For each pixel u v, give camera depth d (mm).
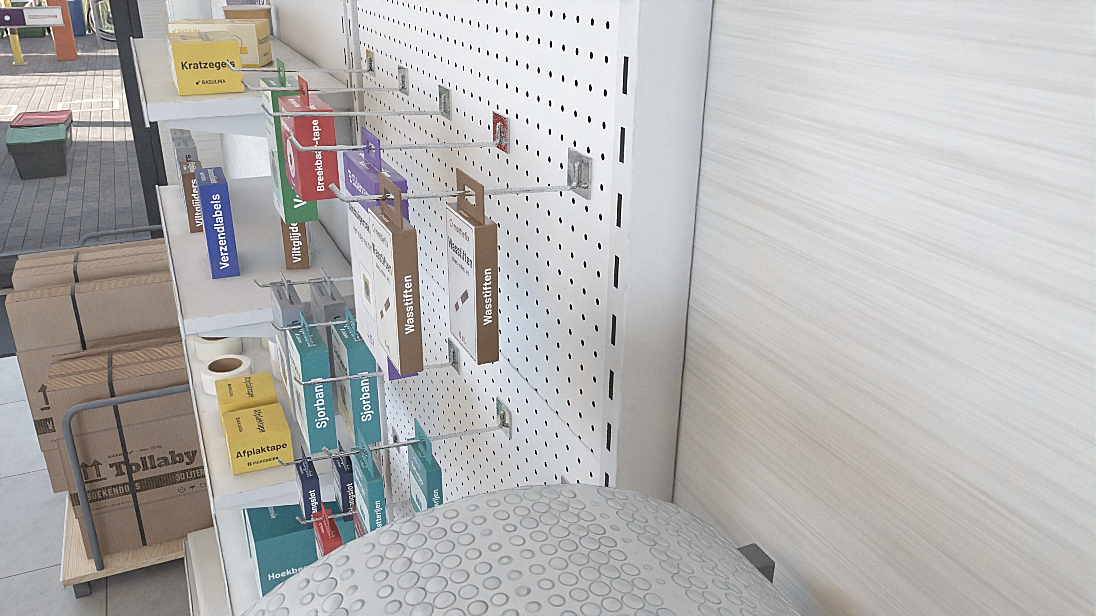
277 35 2107
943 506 496
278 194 1318
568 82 727
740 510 686
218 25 1619
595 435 789
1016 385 439
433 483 956
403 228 653
